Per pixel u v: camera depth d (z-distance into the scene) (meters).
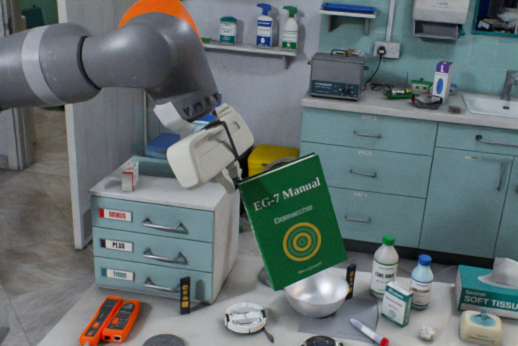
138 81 0.861
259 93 3.591
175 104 0.903
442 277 3.075
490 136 2.886
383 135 2.964
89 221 3.108
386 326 1.378
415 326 1.386
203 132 0.910
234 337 1.297
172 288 1.353
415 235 3.122
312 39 3.433
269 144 3.693
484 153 2.918
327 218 1.032
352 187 3.084
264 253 1.004
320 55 2.957
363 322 1.384
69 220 3.372
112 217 1.347
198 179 0.881
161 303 1.398
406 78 3.418
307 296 1.464
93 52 0.859
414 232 3.117
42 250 3.033
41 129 4.879
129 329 1.276
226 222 1.442
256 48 3.353
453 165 2.963
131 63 0.846
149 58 0.843
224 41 3.373
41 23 6.481
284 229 1.007
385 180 3.044
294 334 1.323
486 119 2.840
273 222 0.997
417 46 3.348
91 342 1.219
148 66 0.847
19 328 2.427
